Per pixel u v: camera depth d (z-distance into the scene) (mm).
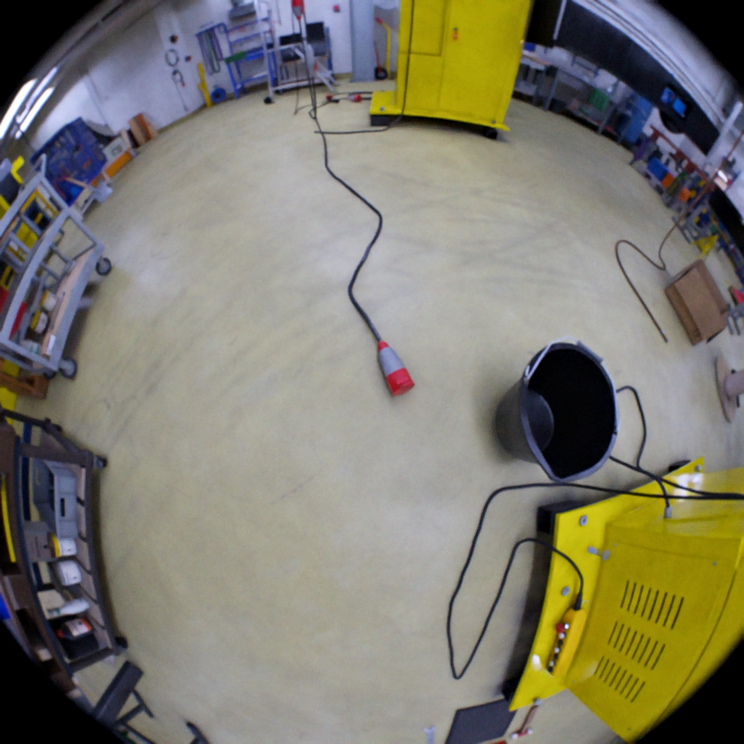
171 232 1082
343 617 535
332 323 854
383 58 2041
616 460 604
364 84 2096
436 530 638
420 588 573
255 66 2081
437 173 1177
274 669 425
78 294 765
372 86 2035
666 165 1349
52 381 770
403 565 602
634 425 712
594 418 548
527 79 2015
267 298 893
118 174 1827
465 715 305
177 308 893
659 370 790
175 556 565
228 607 517
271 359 812
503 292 901
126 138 1943
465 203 1082
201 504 644
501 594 547
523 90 2015
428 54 904
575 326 857
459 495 671
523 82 1878
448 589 568
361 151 1271
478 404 761
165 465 680
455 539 626
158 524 600
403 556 612
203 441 717
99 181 1646
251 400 766
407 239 984
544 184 1218
